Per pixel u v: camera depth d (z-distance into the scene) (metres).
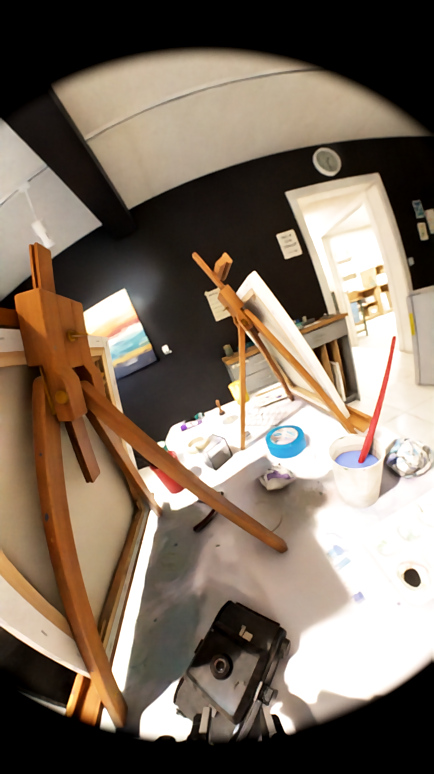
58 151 0.614
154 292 1.741
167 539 0.389
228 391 2.038
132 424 0.206
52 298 0.146
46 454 0.144
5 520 0.114
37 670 0.210
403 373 1.695
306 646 0.147
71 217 1.268
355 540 0.235
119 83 0.504
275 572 0.248
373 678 0.093
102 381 0.219
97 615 0.181
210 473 0.559
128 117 0.690
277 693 0.110
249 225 1.557
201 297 1.761
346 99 0.767
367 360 2.389
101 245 1.590
